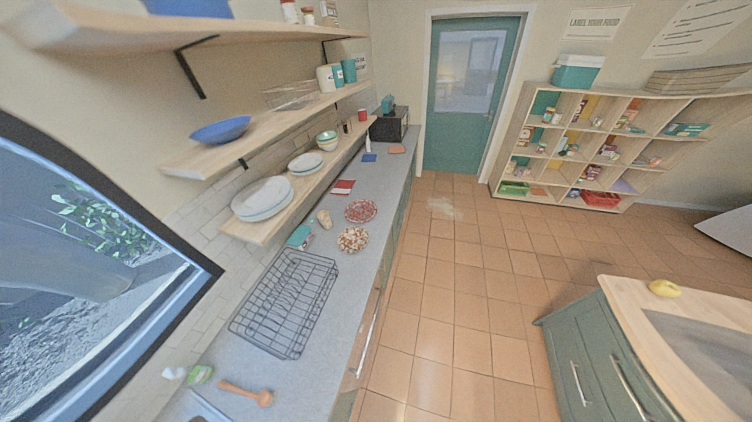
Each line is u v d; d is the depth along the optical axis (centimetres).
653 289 65.4
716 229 159.0
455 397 107.2
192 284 67.5
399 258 193.4
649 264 151.5
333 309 79.0
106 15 24.1
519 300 148.6
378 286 115.6
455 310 149.6
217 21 39.0
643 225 186.4
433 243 203.9
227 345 69.0
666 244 164.3
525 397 101.2
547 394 100.2
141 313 62.4
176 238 57.4
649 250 162.2
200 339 65.8
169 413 51.9
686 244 161.4
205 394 56.2
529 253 181.4
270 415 52.3
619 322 69.5
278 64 88.6
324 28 78.6
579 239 185.5
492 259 181.5
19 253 126.6
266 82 84.1
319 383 59.1
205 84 59.7
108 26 24.4
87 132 36.2
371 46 199.8
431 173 310.3
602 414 67.2
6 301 174.7
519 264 173.8
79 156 35.4
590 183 198.8
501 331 133.2
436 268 180.9
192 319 62.8
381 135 204.0
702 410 44.0
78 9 22.3
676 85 119.6
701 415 43.5
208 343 69.0
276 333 70.8
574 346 89.7
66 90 33.1
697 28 116.4
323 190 145.8
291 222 114.4
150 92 45.8
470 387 110.1
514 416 95.3
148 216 49.3
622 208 195.8
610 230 188.1
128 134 43.0
